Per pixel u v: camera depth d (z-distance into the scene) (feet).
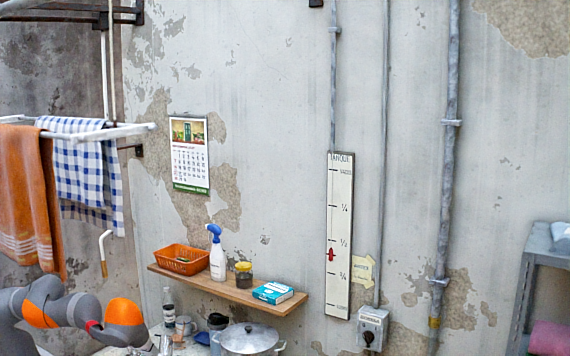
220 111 6.730
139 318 5.262
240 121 6.567
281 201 6.444
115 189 4.631
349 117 5.664
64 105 10.298
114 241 11.992
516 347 4.023
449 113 4.852
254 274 6.969
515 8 4.408
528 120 4.564
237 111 6.563
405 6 5.027
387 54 5.203
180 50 6.940
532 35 4.375
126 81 7.747
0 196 4.428
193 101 6.980
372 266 5.874
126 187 12.154
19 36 9.079
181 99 7.108
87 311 5.247
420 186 5.344
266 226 6.668
